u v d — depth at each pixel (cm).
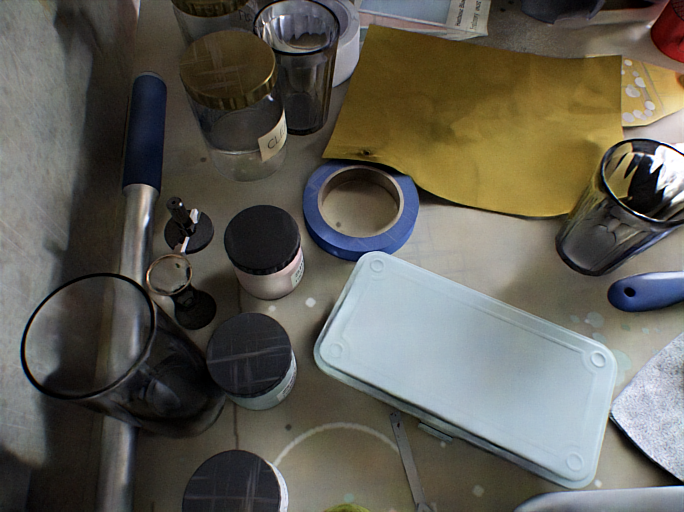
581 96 50.8
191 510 27.7
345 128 48.7
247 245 35.6
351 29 48.5
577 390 33.8
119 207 44.1
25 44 37.4
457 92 51.1
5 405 31.0
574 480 31.3
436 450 35.2
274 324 32.9
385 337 35.3
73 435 38.8
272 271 35.2
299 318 39.6
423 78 51.9
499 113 50.0
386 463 34.7
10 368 31.8
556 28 56.2
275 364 31.6
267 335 32.5
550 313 40.1
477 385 33.8
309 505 33.4
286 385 34.0
